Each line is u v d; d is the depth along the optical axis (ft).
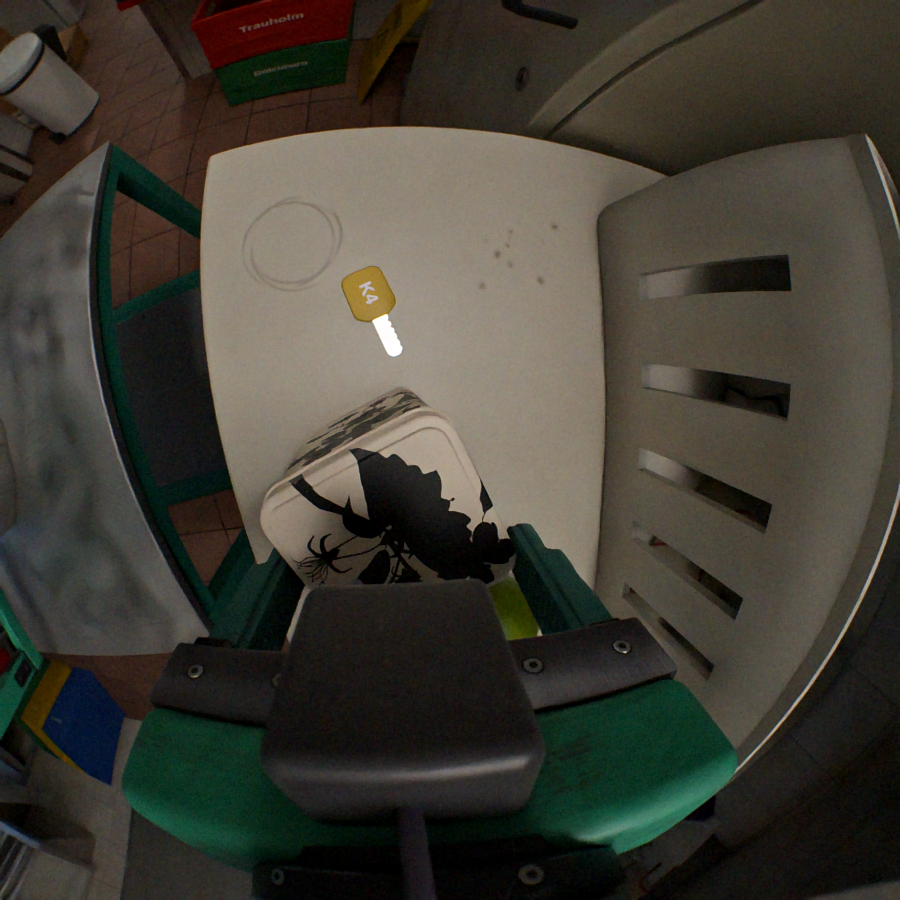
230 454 0.628
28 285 0.397
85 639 0.812
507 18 0.401
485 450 0.771
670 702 0.171
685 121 0.423
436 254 0.618
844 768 0.594
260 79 1.628
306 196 0.514
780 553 0.407
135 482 0.795
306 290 0.577
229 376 0.584
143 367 1.910
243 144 2.209
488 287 0.664
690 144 0.514
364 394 0.669
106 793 1.686
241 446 0.630
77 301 0.542
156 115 1.472
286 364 0.610
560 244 0.668
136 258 2.268
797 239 0.272
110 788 1.867
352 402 0.667
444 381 0.702
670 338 0.567
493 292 0.669
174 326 1.907
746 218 0.335
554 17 0.245
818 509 0.339
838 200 0.175
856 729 0.665
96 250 0.538
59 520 0.690
